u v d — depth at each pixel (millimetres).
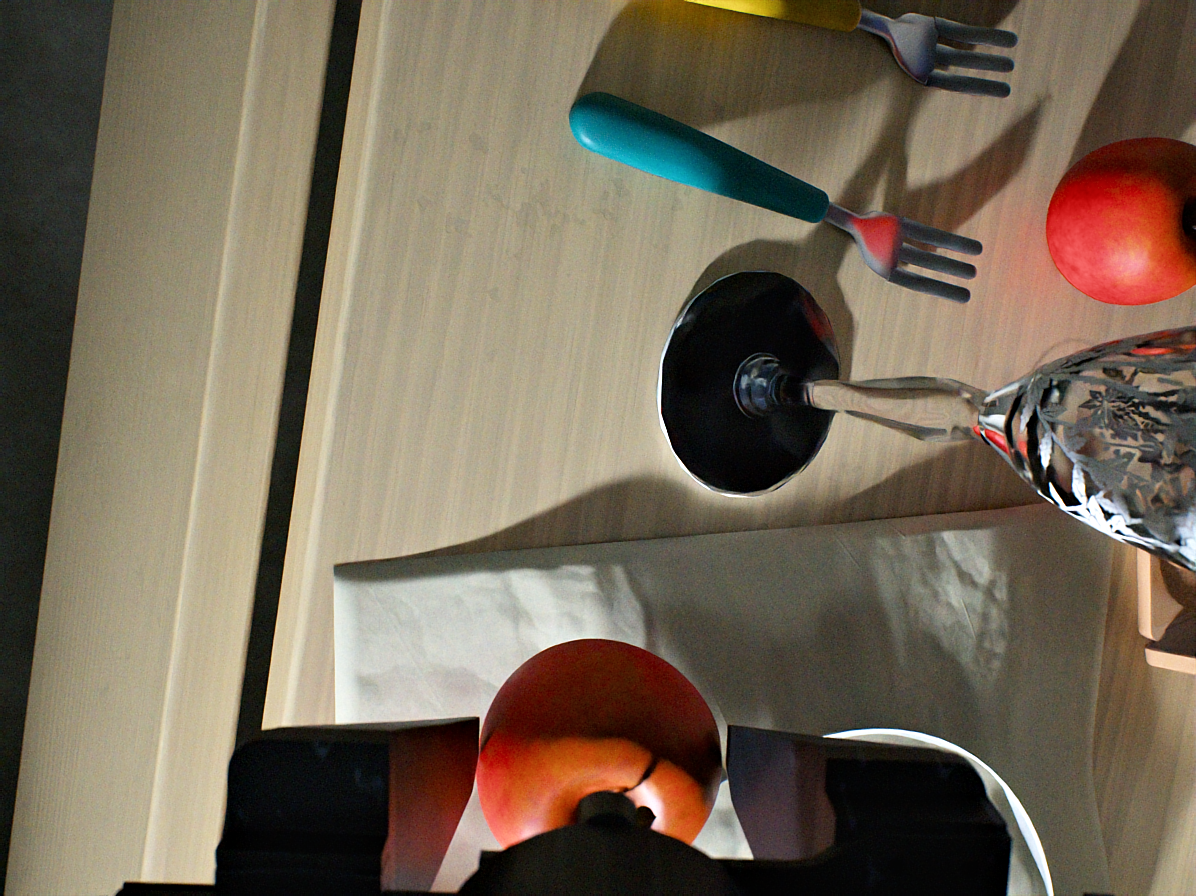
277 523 1066
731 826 382
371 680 335
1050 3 434
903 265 416
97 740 414
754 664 389
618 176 353
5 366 937
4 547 955
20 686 976
